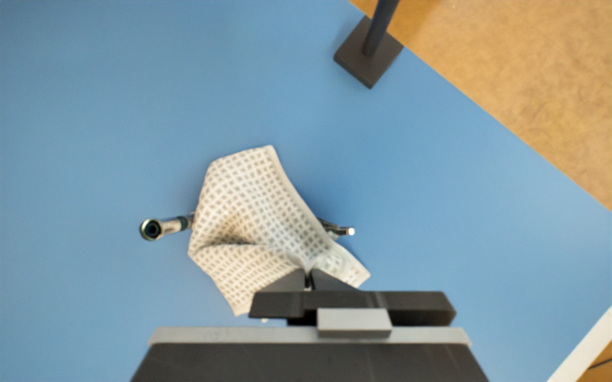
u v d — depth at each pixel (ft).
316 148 0.847
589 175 3.188
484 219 0.844
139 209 0.860
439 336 0.217
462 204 0.844
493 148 0.839
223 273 0.762
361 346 0.207
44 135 0.859
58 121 0.858
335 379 0.183
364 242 0.852
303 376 0.185
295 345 0.207
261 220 0.735
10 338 0.876
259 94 0.846
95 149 0.858
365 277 0.841
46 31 0.851
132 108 0.853
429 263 0.850
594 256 0.842
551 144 3.186
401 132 0.842
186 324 0.867
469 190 0.843
